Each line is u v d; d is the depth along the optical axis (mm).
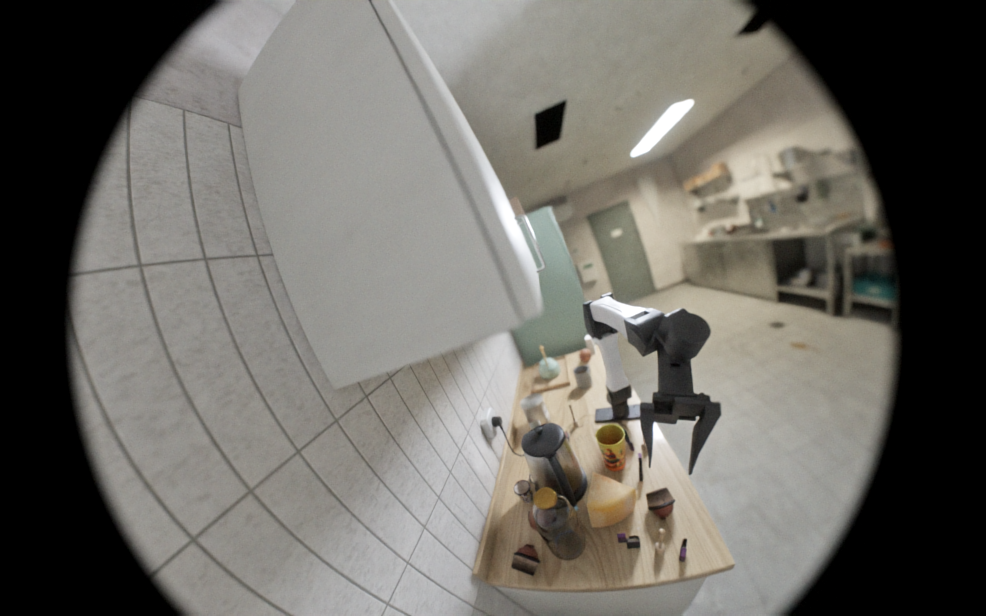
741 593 291
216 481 110
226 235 175
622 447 463
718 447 891
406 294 192
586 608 331
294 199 197
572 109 1282
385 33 115
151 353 91
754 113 1107
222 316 162
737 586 320
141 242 88
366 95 141
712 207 2511
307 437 213
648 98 1229
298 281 231
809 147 751
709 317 2111
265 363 197
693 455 211
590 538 355
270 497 147
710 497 697
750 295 1922
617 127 1685
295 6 108
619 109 1378
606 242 3803
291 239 215
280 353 218
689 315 246
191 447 102
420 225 169
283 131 173
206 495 97
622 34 614
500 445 707
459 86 838
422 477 357
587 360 1123
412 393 425
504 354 1123
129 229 76
